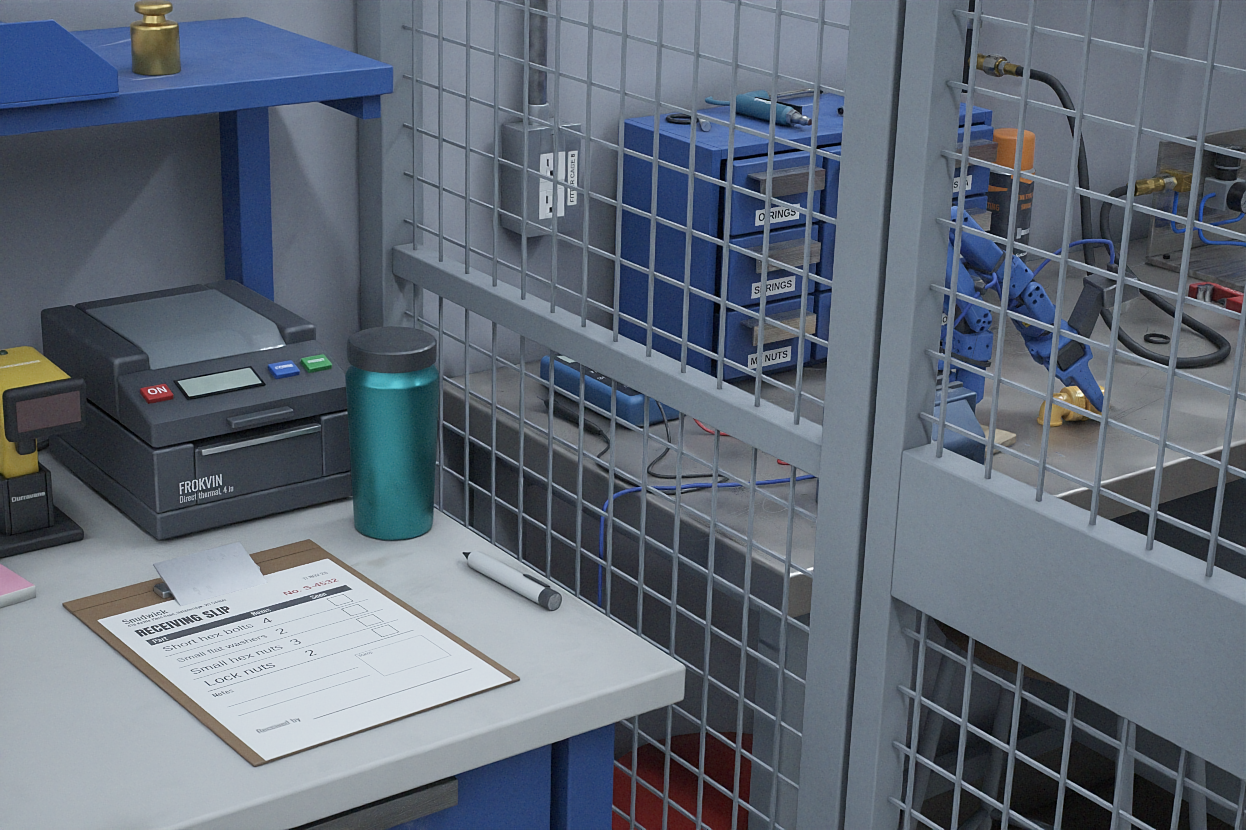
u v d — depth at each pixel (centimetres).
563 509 248.2
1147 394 233.4
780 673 176.9
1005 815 156.0
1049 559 145.7
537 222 227.6
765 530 194.2
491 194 228.7
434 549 183.0
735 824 186.6
